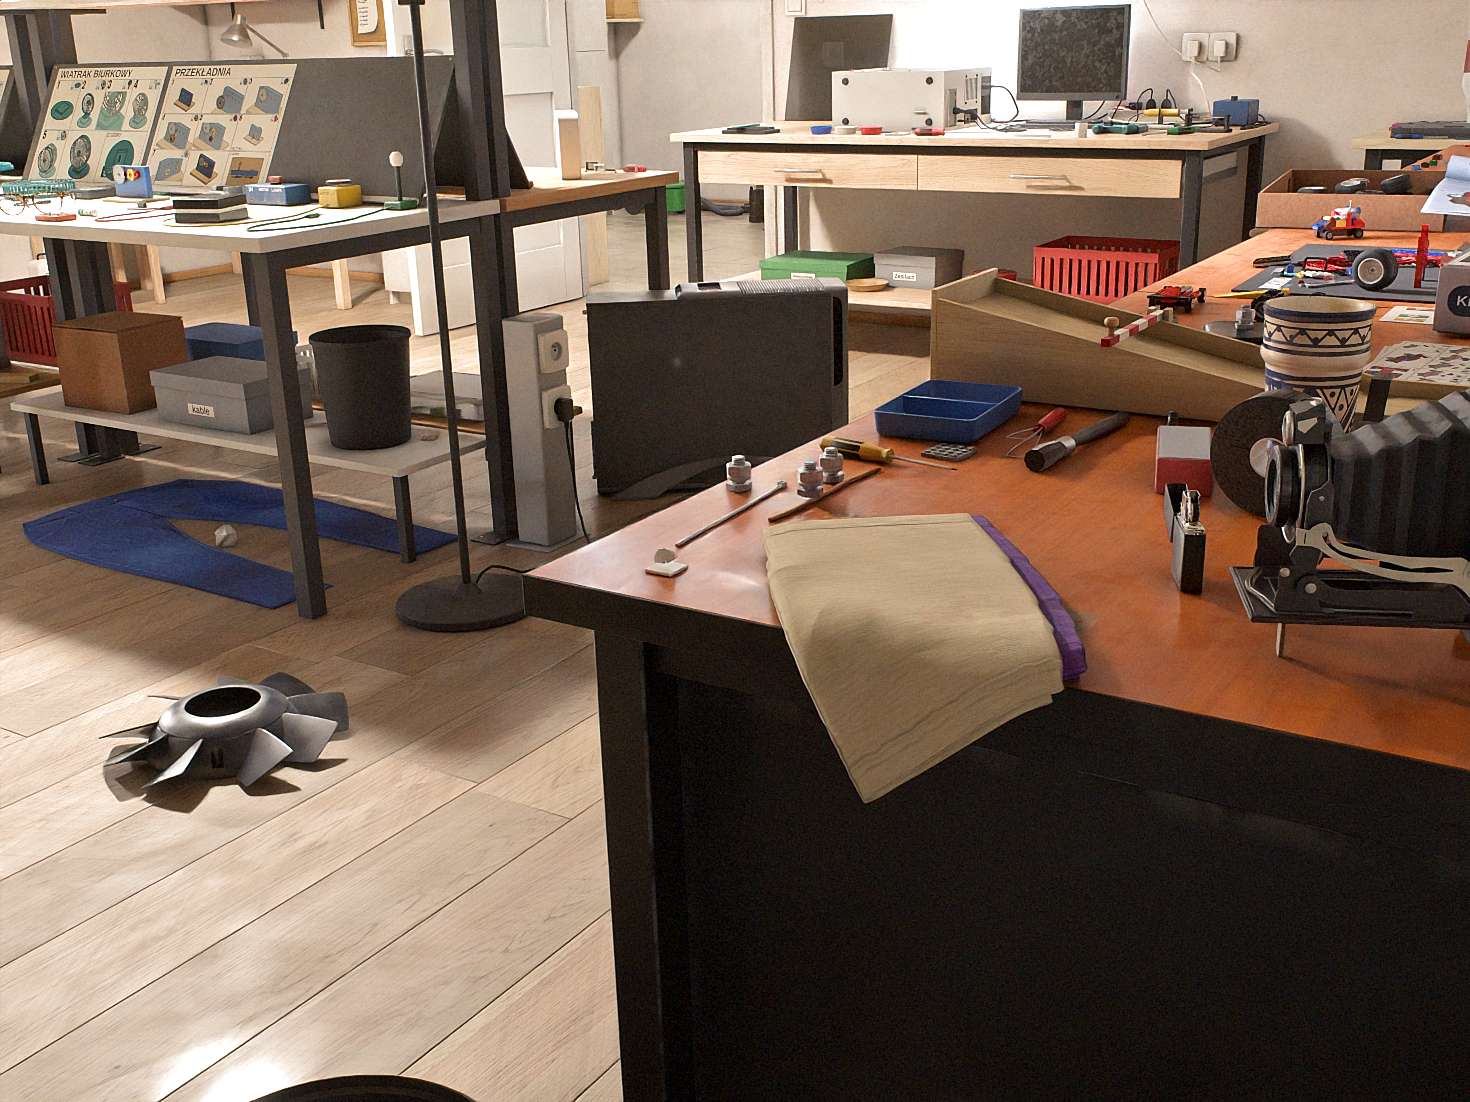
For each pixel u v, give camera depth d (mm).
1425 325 1643
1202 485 1078
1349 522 762
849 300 5001
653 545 1013
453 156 3423
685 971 1078
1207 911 859
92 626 2965
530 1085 1630
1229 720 738
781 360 3604
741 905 1052
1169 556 963
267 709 2401
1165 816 856
